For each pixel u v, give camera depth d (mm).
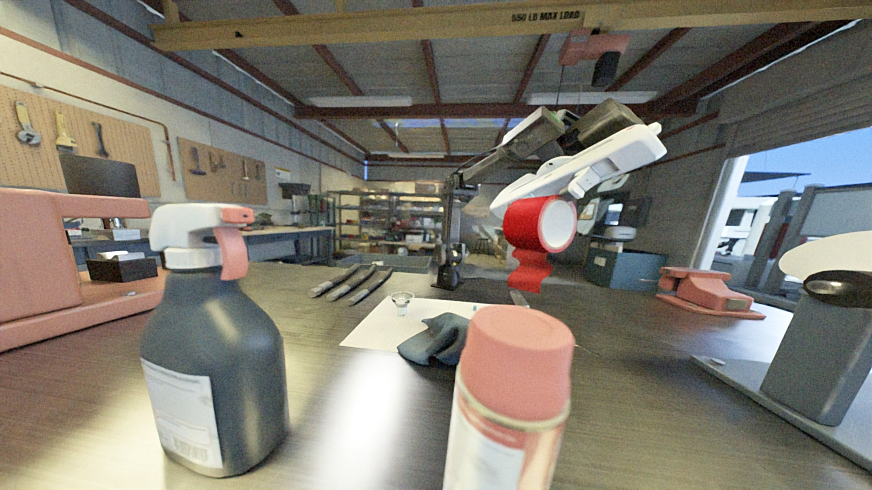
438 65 2472
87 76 1571
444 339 294
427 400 255
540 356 104
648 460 200
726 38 1960
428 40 2074
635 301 634
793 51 1956
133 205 480
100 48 1654
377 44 2210
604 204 4518
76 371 275
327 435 210
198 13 1951
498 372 111
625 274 2958
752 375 310
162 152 1995
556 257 5408
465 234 6002
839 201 2631
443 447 204
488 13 1552
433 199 5564
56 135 1464
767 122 2052
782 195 3078
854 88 1605
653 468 194
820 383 235
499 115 3050
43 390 245
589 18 1445
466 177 549
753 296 2854
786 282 4140
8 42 1296
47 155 1440
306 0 1787
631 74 2345
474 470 123
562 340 113
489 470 117
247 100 2726
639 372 322
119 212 461
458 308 523
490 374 114
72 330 355
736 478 189
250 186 2816
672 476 188
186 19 1995
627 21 1453
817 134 1748
